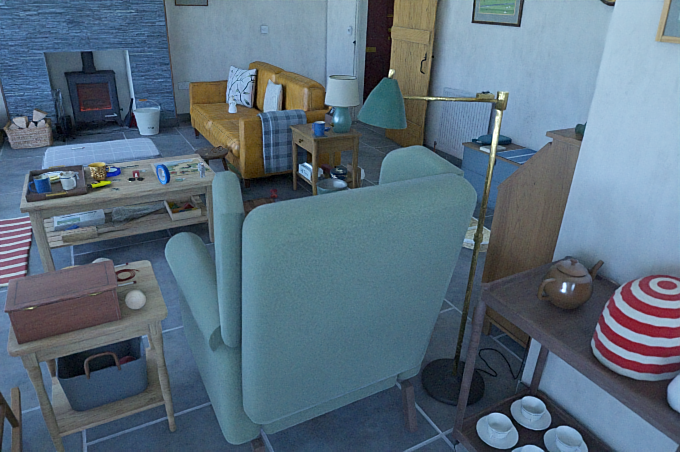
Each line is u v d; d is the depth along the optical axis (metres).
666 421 0.980
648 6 1.266
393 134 5.542
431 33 4.526
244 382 1.371
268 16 6.193
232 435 1.505
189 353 2.187
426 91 4.749
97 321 1.467
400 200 1.191
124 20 5.216
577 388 1.703
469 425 1.703
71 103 5.478
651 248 1.380
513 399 1.808
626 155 1.397
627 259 1.452
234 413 1.461
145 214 3.177
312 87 4.061
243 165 3.876
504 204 2.120
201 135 5.591
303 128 3.783
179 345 2.235
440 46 4.679
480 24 4.175
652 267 1.387
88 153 3.431
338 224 1.110
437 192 1.246
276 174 4.041
